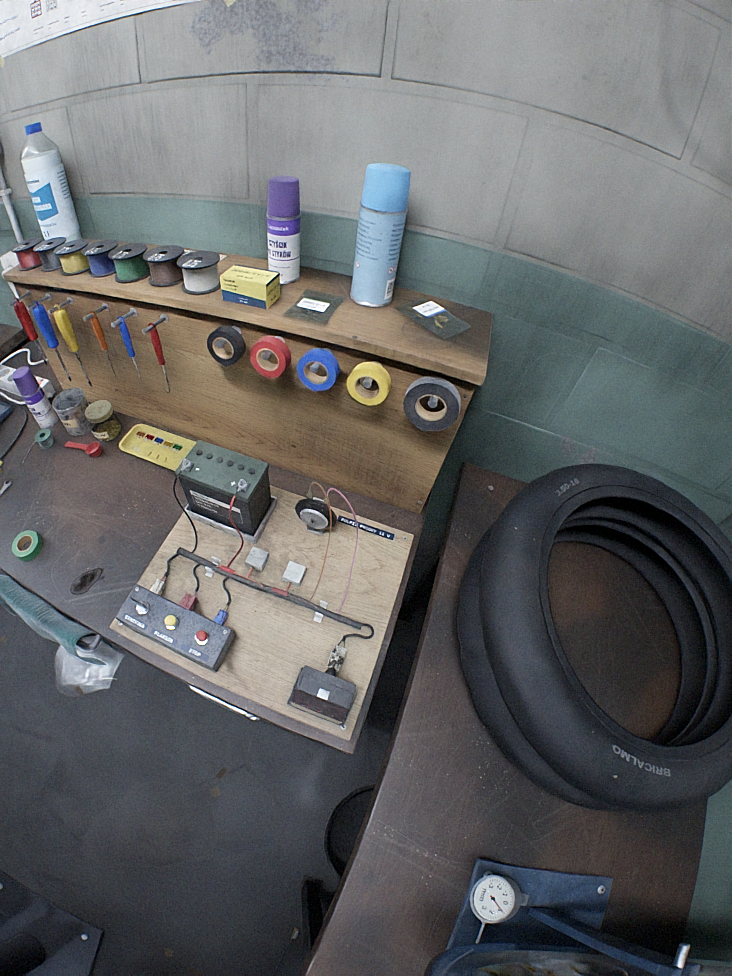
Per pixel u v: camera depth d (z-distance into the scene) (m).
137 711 1.215
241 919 0.831
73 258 0.613
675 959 0.137
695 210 0.351
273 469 0.822
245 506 0.628
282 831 1.017
